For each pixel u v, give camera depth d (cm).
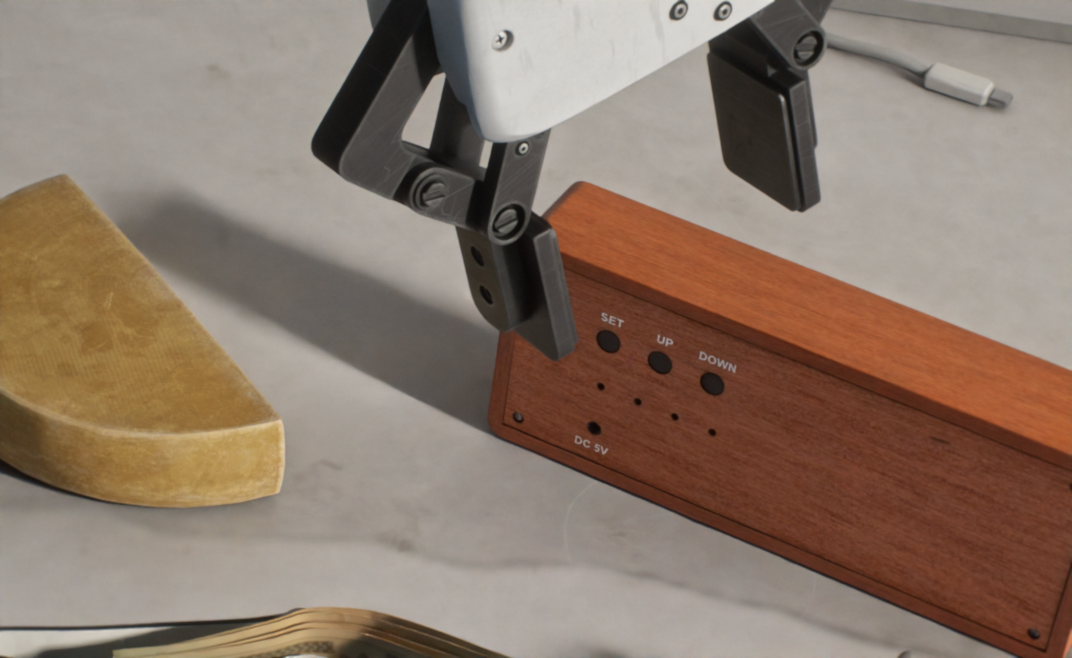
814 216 102.1
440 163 71.2
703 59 109.2
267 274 95.9
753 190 102.9
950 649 85.6
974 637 86.1
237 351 92.6
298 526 86.5
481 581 85.6
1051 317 99.0
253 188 99.5
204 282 95.2
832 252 100.5
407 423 90.8
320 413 90.7
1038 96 109.9
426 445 90.1
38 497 86.2
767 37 73.6
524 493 88.8
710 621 85.4
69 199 93.0
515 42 67.8
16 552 84.3
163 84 103.8
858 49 110.1
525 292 73.5
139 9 107.5
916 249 101.2
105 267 90.2
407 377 92.5
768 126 75.8
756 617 85.7
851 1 113.1
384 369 92.7
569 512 88.4
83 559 84.4
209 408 85.5
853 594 87.0
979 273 100.5
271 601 83.9
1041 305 99.5
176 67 104.8
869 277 99.6
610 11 68.8
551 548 87.0
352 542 86.2
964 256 101.2
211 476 85.4
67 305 88.6
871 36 111.9
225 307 94.3
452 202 70.7
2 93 102.2
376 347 93.5
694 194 102.3
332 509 87.3
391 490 88.2
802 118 75.2
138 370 86.5
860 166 104.8
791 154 75.7
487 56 67.6
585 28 68.6
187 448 84.7
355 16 108.8
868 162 105.1
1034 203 104.3
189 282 95.1
